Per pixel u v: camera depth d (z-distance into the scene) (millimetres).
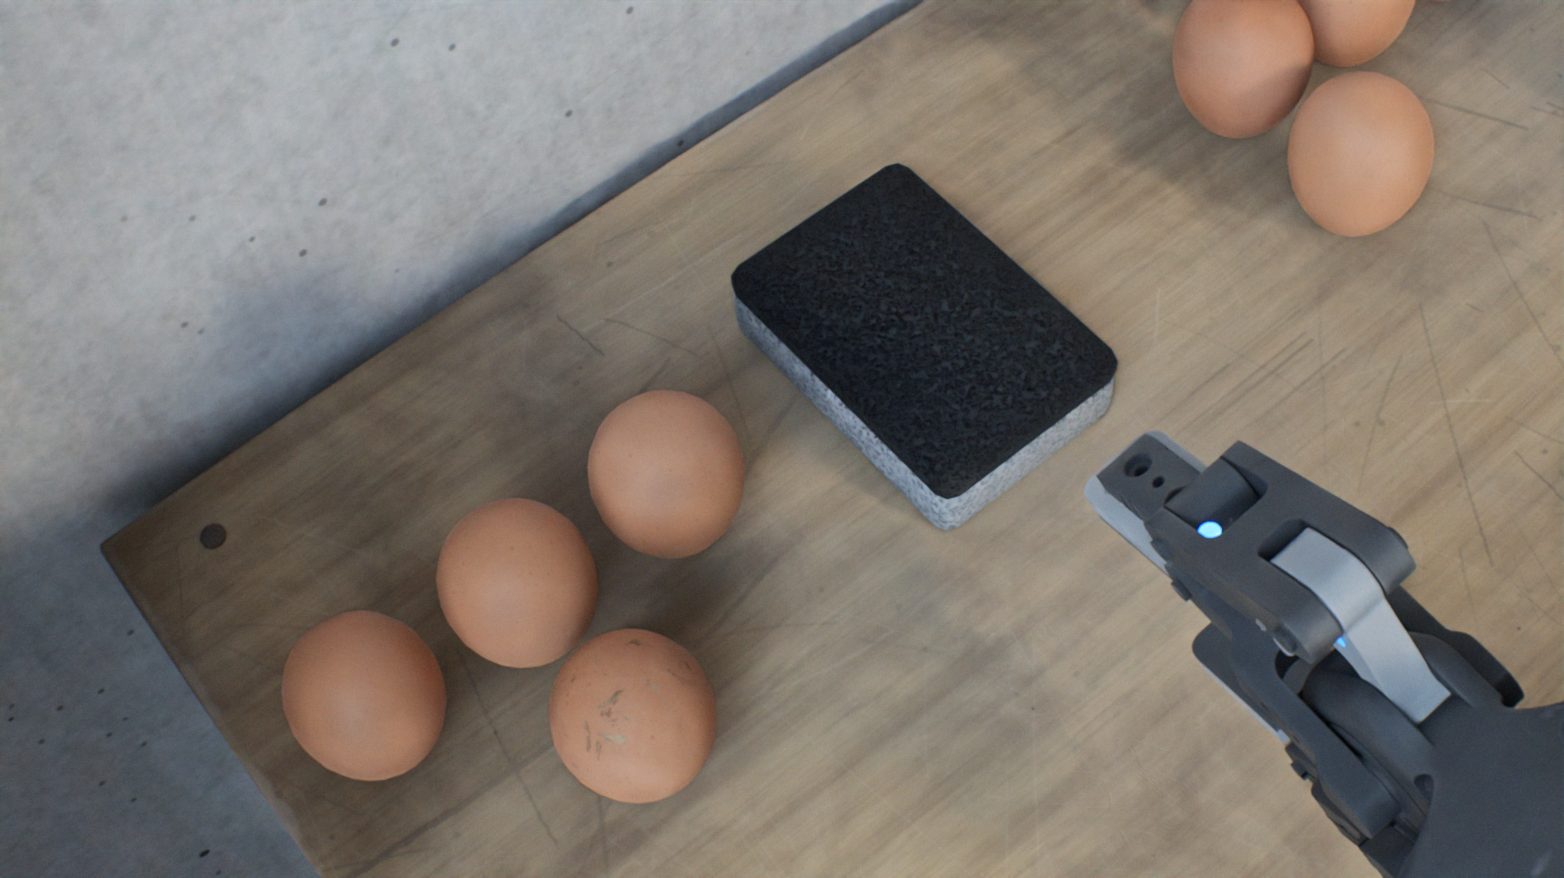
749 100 623
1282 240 567
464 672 508
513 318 567
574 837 483
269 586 525
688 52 584
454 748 497
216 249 505
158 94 454
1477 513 515
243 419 563
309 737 453
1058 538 519
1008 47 612
